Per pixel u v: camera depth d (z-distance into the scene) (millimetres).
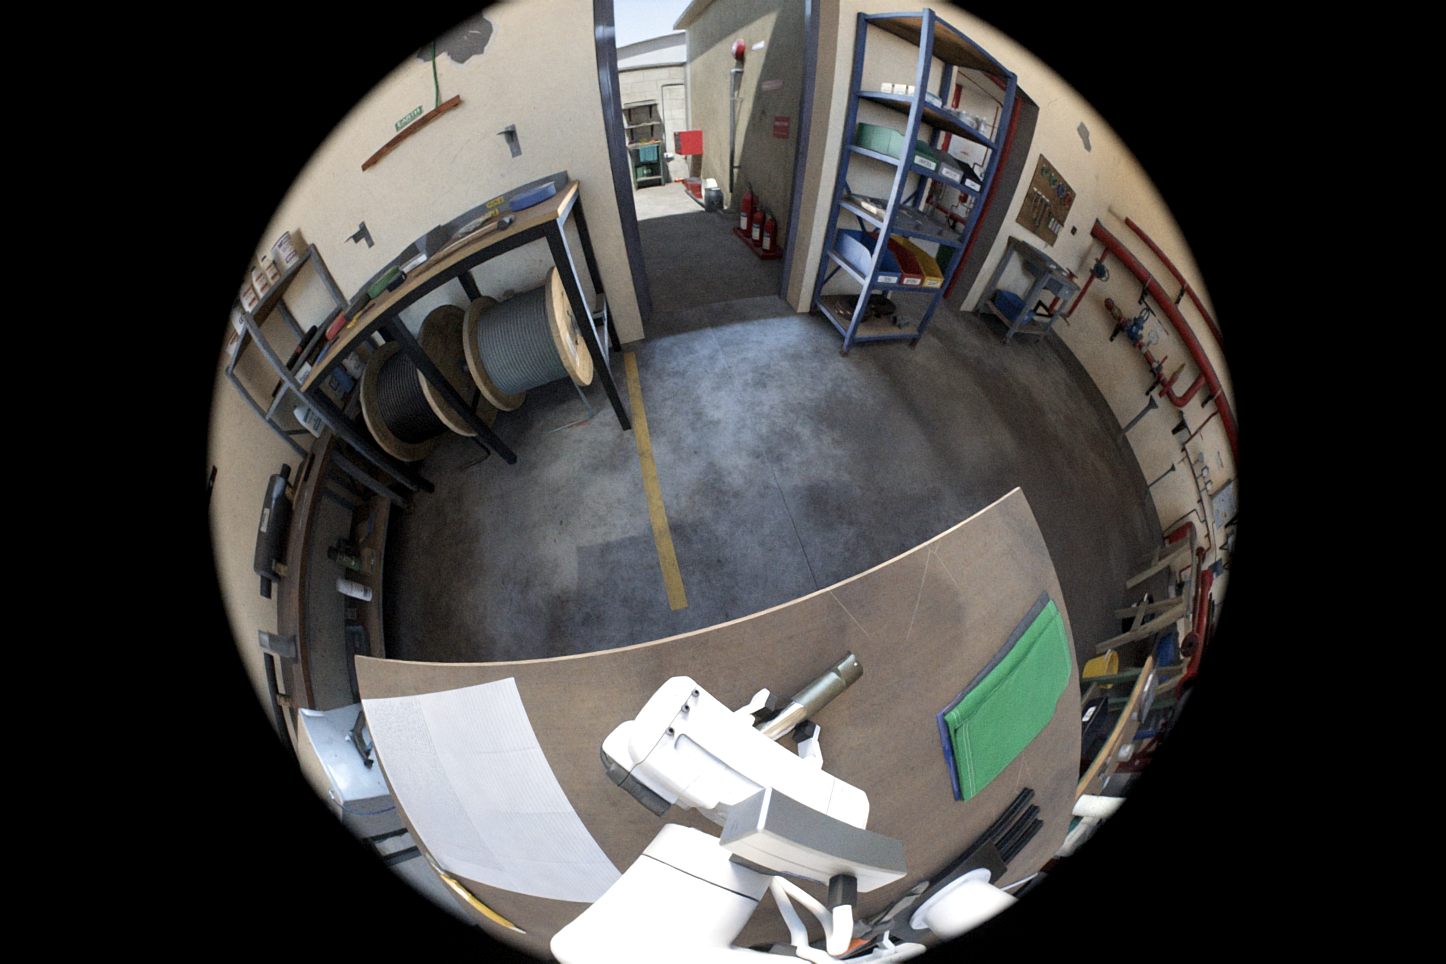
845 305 1486
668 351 1545
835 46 328
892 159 649
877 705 217
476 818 115
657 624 944
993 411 1409
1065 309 1899
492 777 157
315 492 443
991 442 1300
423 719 171
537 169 656
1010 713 171
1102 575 860
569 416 1349
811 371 1479
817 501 1153
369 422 685
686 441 1278
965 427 1340
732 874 61
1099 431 1422
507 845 104
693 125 2725
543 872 91
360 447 745
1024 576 262
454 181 507
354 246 382
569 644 894
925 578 274
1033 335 1990
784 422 1326
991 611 248
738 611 968
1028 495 1146
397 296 422
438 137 292
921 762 178
